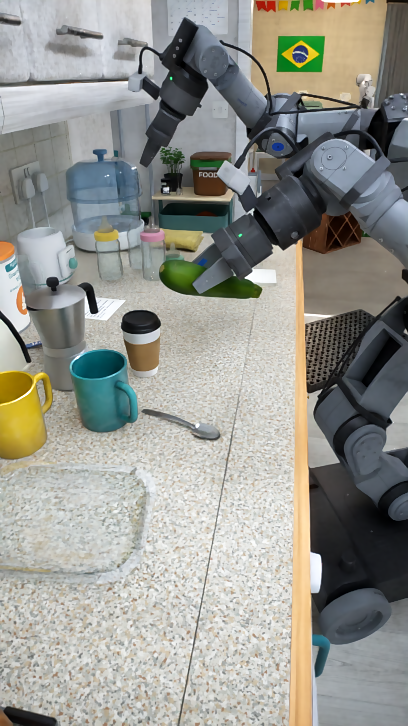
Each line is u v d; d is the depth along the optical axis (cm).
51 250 108.5
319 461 187.0
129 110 247.4
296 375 79.2
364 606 115.3
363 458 113.0
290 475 59.8
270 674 39.5
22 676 39.4
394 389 109.9
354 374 117.0
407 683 116.4
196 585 46.9
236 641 42.1
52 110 72.9
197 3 215.3
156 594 46.1
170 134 99.5
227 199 235.9
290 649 41.3
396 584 126.3
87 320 97.9
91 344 89.3
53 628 43.1
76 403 73.4
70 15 74.2
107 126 197.9
